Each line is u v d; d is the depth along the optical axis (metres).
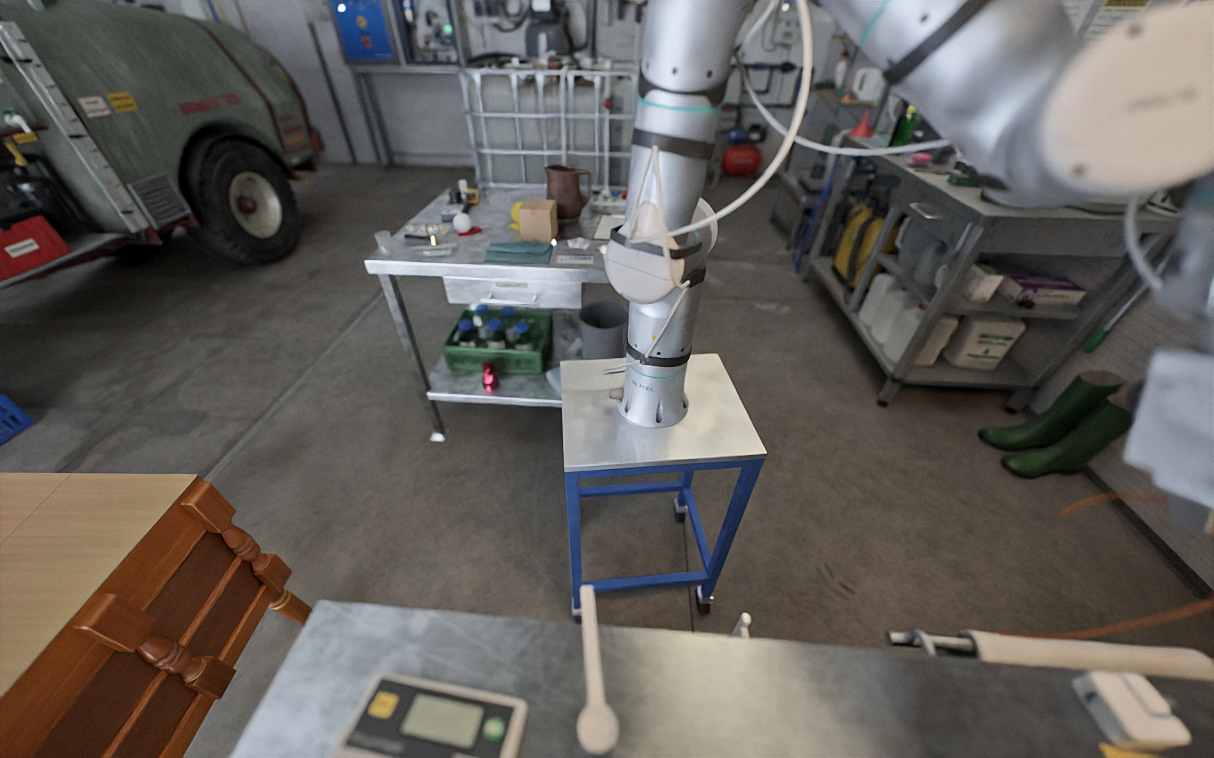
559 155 2.650
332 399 1.999
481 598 1.319
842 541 1.471
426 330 2.444
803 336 2.422
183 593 0.722
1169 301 0.295
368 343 2.344
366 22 4.115
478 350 1.690
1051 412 1.692
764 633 1.249
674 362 0.802
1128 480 1.548
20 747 0.512
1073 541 1.476
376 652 0.411
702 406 0.939
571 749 0.357
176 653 0.682
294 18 4.366
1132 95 0.255
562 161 2.670
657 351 0.786
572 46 4.209
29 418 1.849
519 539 1.469
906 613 1.293
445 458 1.736
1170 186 0.322
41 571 0.607
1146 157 0.258
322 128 4.999
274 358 2.236
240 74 2.797
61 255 1.911
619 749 0.358
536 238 1.404
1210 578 1.322
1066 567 1.406
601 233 1.465
